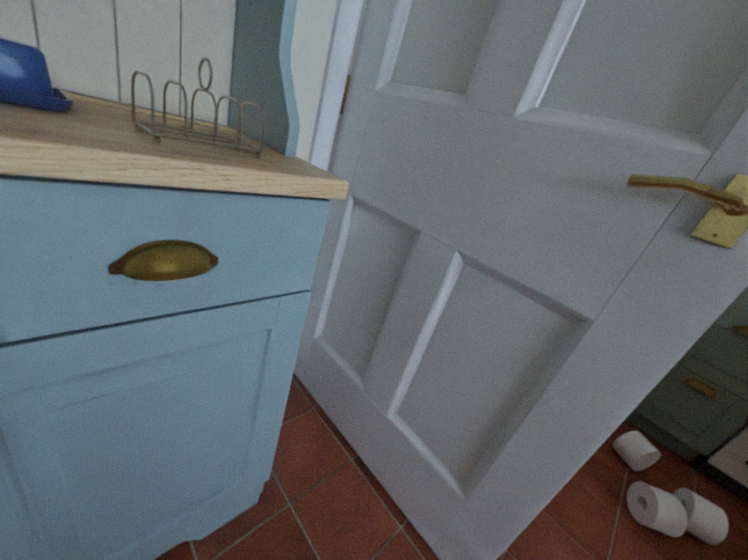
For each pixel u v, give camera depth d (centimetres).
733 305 122.9
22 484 38.5
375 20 75.0
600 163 47.9
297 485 88.3
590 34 48.3
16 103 32.3
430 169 69.1
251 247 42.7
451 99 64.5
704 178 40.5
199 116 64.1
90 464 42.8
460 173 64.2
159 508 56.7
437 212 69.2
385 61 74.7
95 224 30.1
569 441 55.6
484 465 69.0
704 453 133.4
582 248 50.8
